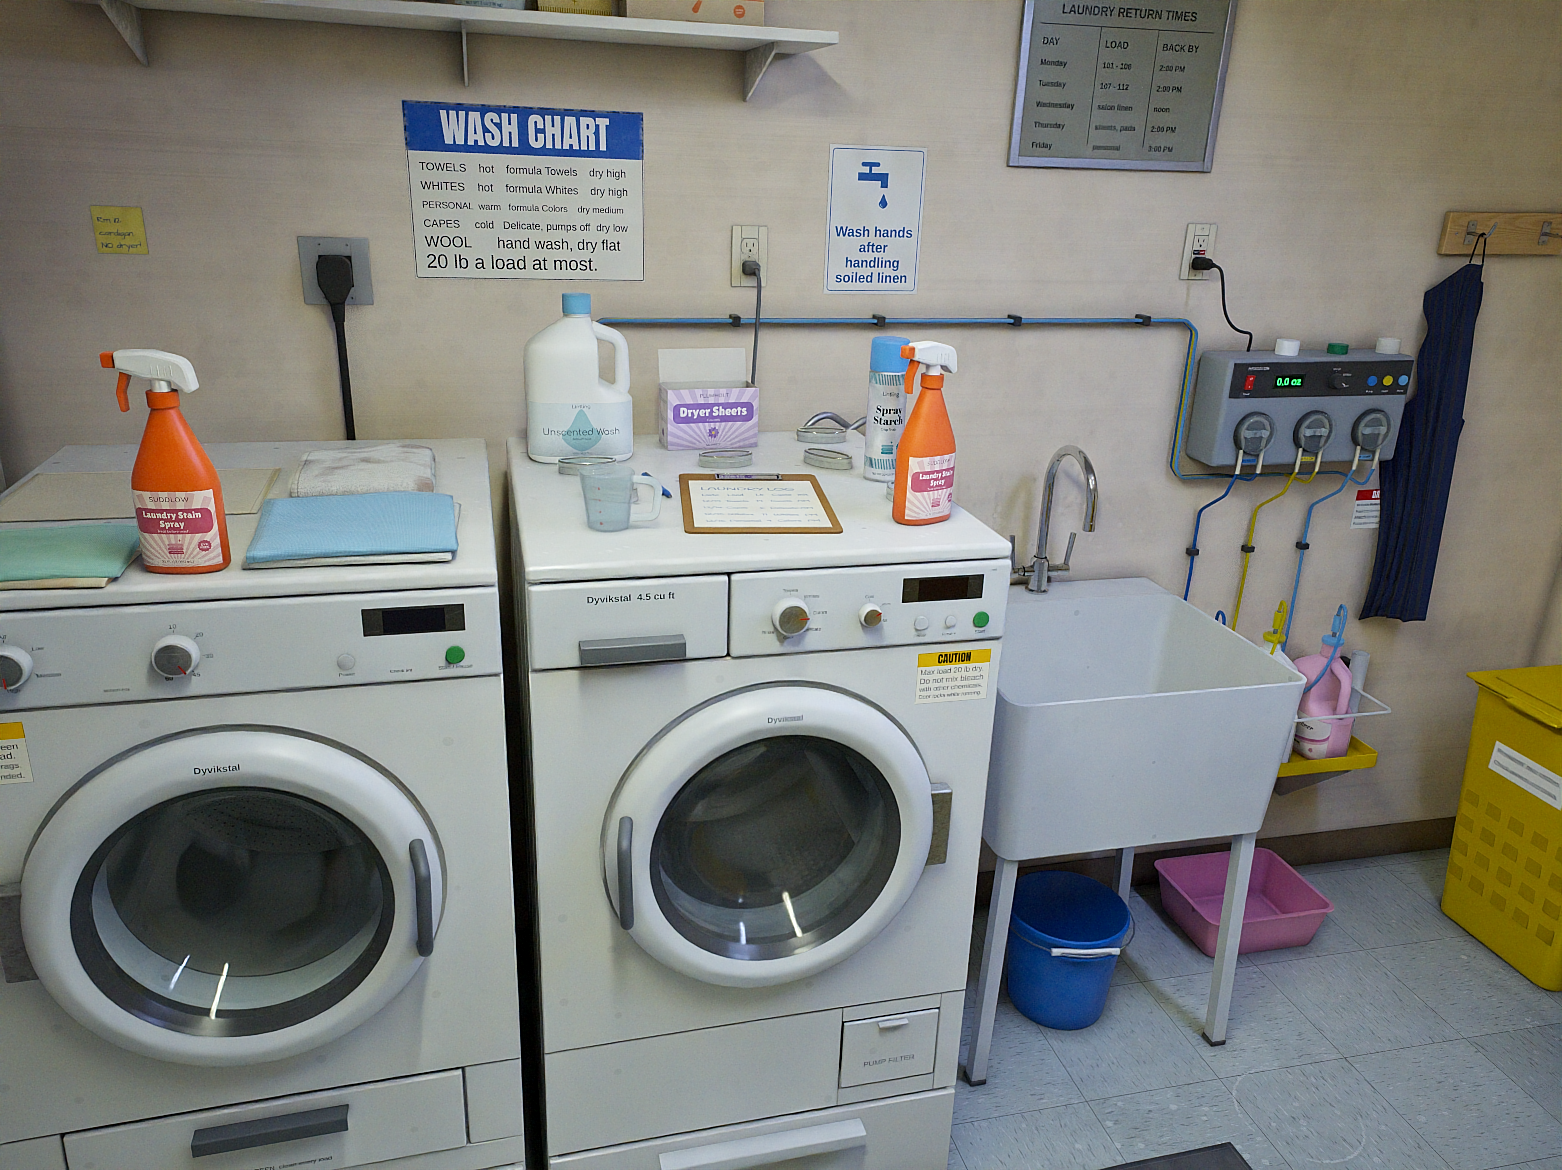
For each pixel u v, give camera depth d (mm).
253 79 1984
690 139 2188
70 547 1460
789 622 1596
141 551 1429
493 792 1601
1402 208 2615
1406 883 3169
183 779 1437
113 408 2100
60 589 1376
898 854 1760
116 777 1429
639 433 2353
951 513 1799
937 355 1669
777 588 1597
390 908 1584
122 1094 1615
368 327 2159
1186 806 2278
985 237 2396
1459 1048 2585
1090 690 2687
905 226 2345
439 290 2167
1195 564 2803
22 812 1451
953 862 1843
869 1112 1973
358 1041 1681
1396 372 2618
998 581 1682
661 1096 1857
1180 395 2624
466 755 1572
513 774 2540
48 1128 1605
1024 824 2193
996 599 1691
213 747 1447
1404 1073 2506
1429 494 2769
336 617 1459
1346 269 2632
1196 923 2848
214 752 1444
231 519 1643
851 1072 1936
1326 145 2517
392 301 2154
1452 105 2560
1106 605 2633
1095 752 2166
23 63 1901
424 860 1526
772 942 1779
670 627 1577
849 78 2223
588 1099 1822
